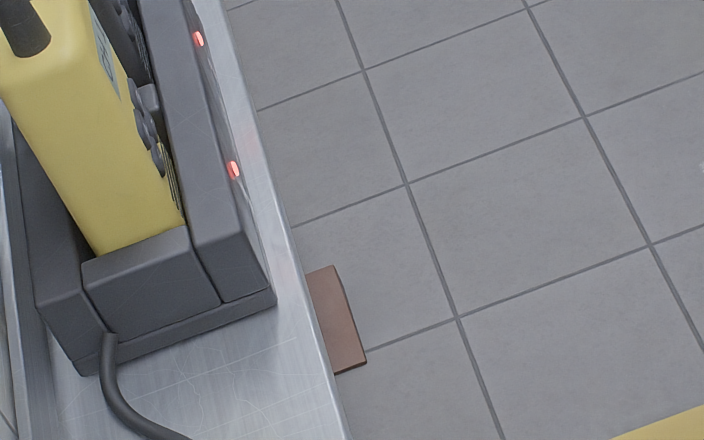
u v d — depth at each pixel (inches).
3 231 25.24
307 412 22.81
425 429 61.62
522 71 73.03
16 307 24.07
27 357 23.59
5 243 25.05
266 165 26.37
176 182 24.88
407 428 61.88
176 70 25.70
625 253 64.54
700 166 66.44
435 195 69.48
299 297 24.27
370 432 62.24
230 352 23.93
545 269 65.13
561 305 63.72
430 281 66.39
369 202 70.29
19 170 25.17
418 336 64.68
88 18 22.51
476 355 63.26
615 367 61.08
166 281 23.32
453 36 75.86
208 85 25.89
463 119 72.05
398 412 62.50
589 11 74.41
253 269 23.54
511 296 64.71
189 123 24.77
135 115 23.28
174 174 25.01
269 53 78.74
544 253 65.70
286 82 76.99
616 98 70.30
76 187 22.74
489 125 71.36
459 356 63.46
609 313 62.82
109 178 22.75
